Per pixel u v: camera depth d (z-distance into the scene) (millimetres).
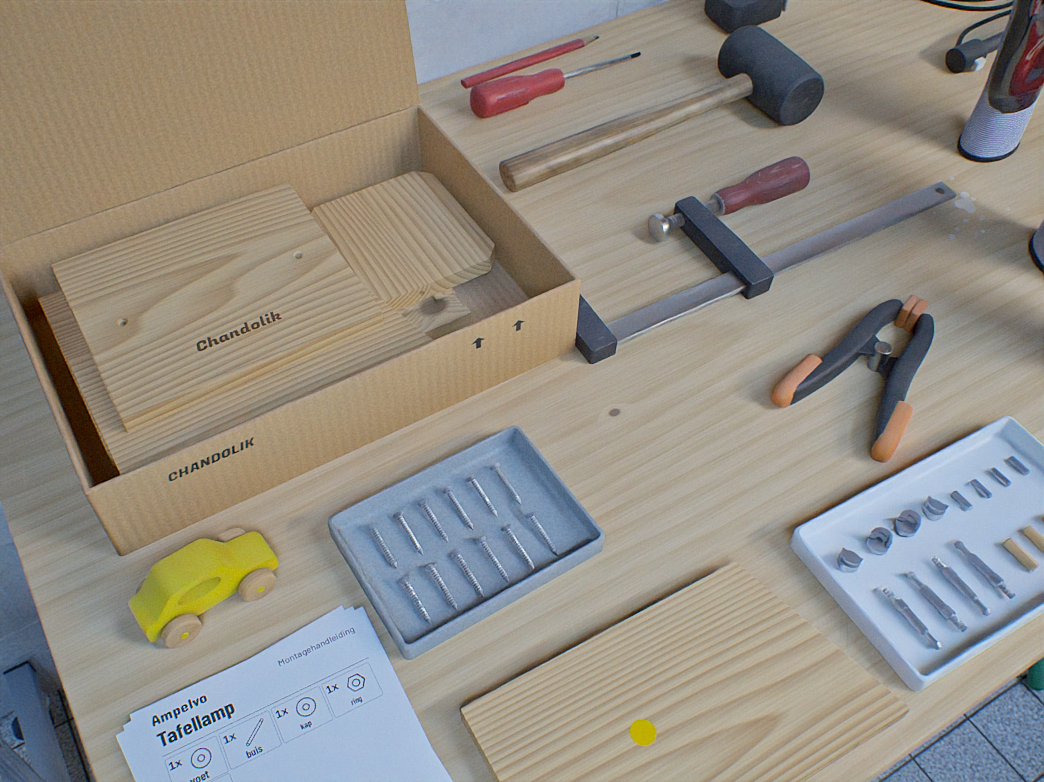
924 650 622
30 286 776
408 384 700
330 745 581
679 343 788
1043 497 695
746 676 598
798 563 664
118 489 616
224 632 629
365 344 718
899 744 588
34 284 777
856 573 656
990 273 841
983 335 796
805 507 692
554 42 1059
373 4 790
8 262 753
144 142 756
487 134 957
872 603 642
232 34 746
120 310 717
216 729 586
